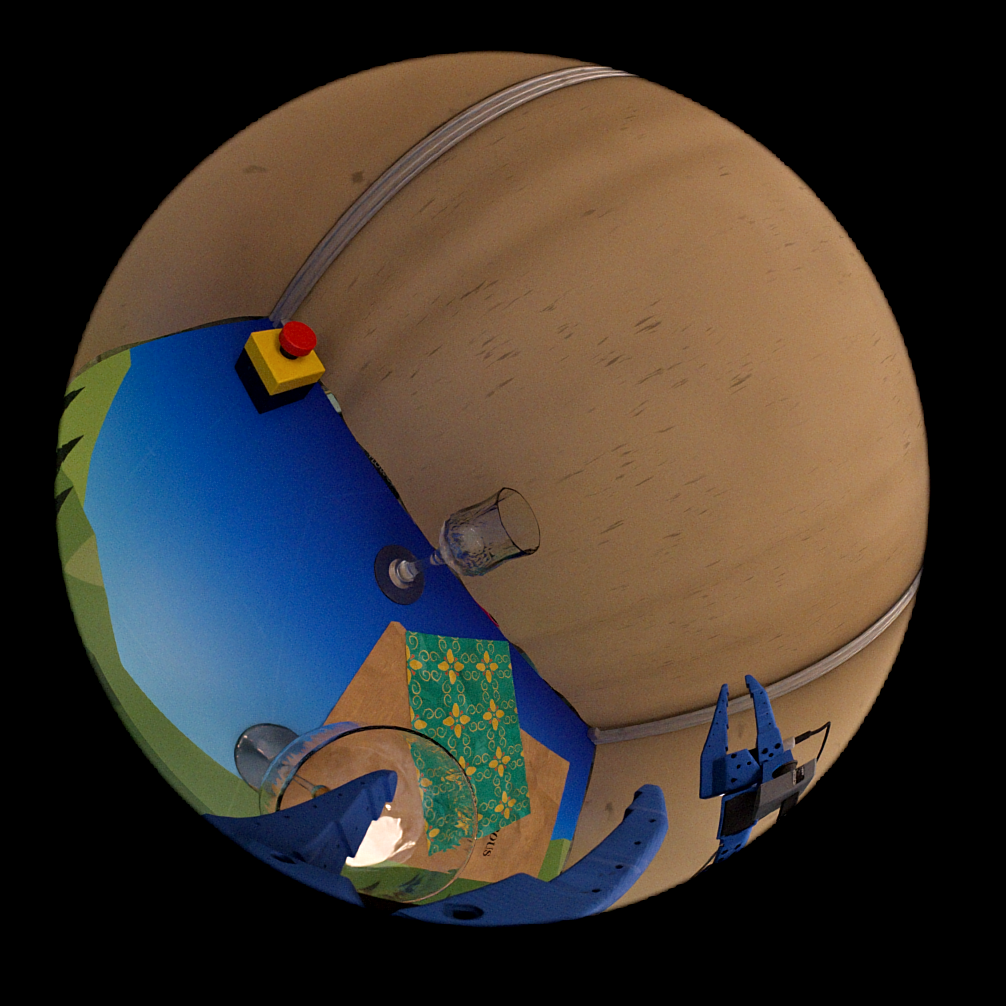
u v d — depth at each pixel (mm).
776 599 308
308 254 293
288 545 275
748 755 134
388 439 392
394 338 341
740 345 231
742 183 154
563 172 214
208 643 178
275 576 252
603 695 471
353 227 278
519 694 423
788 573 296
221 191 123
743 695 390
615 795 381
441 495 395
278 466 297
